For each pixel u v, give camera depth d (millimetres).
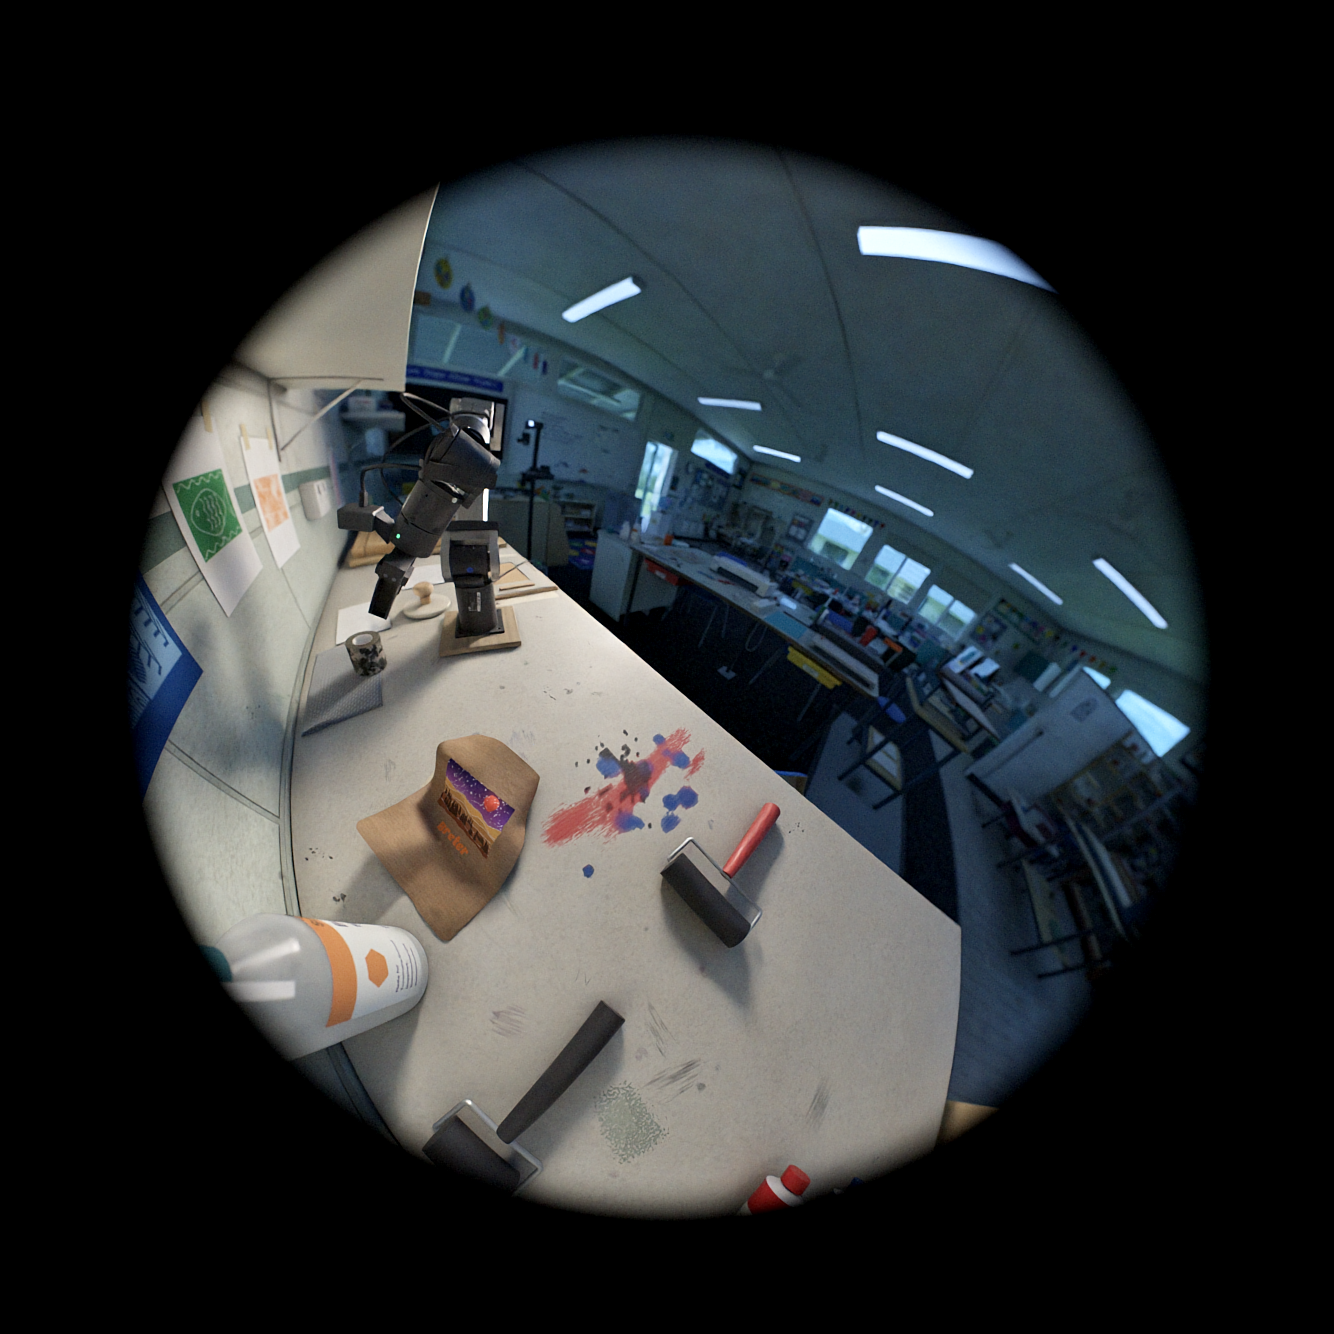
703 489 5881
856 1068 88
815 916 218
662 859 241
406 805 181
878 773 1268
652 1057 101
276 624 166
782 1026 128
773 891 236
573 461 3408
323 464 304
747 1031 124
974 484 1722
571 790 271
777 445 4241
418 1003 81
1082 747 1005
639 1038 112
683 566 1586
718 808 306
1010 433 817
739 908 216
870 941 196
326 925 54
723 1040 117
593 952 159
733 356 1801
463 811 199
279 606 175
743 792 334
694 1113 67
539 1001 117
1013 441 853
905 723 1102
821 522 5940
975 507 2111
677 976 157
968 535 2993
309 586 267
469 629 385
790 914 217
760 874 250
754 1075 93
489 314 924
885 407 1560
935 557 4339
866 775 1557
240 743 84
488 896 163
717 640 2417
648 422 3728
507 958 134
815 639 1148
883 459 2617
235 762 74
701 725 412
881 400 1495
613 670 452
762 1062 102
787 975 166
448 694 305
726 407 3271
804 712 1761
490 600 383
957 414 1056
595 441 3398
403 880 138
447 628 383
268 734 123
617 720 370
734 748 393
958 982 140
